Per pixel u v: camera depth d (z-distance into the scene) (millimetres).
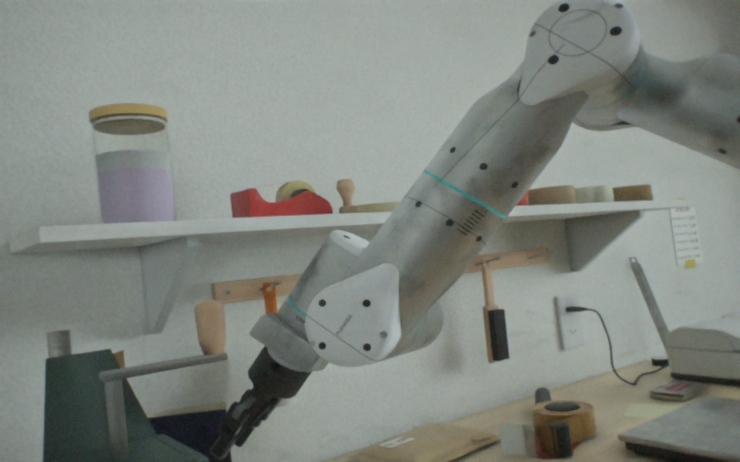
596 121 690
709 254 1983
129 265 955
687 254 1900
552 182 1568
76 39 947
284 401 999
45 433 561
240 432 825
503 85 631
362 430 1163
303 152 1157
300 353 774
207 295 1021
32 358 866
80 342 904
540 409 1113
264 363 819
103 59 967
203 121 1050
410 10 1353
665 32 1979
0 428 836
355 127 1232
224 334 581
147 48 1009
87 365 622
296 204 961
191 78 1046
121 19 990
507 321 1419
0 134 874
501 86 633
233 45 1098
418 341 731
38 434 860
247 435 886
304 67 1179
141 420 605
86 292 916
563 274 1553
